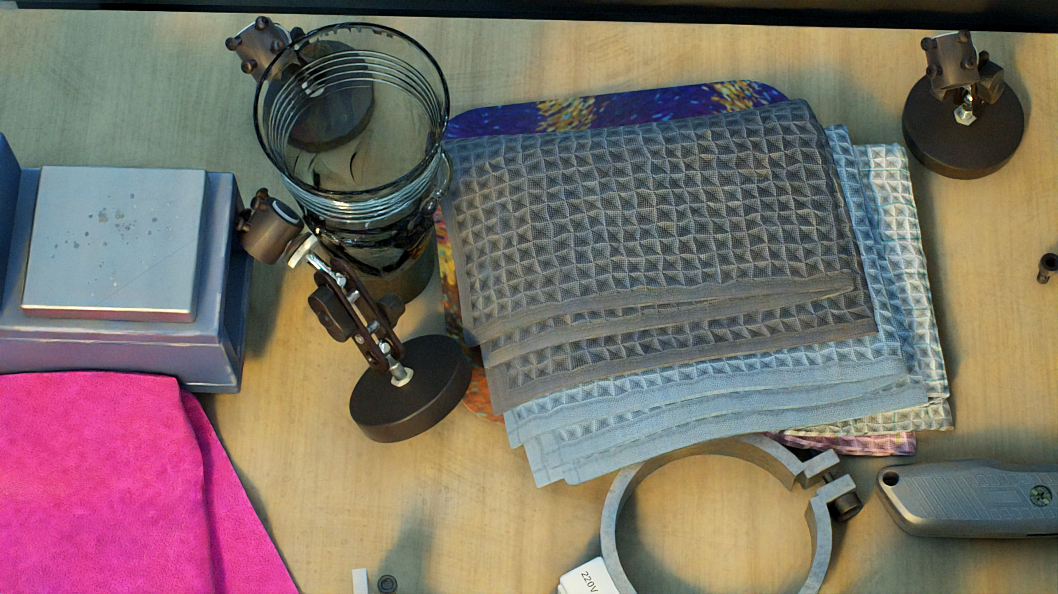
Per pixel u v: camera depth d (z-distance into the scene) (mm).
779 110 1012
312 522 967
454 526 966
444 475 976
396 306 948
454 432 985
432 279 1017
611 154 990
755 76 1061
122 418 952
